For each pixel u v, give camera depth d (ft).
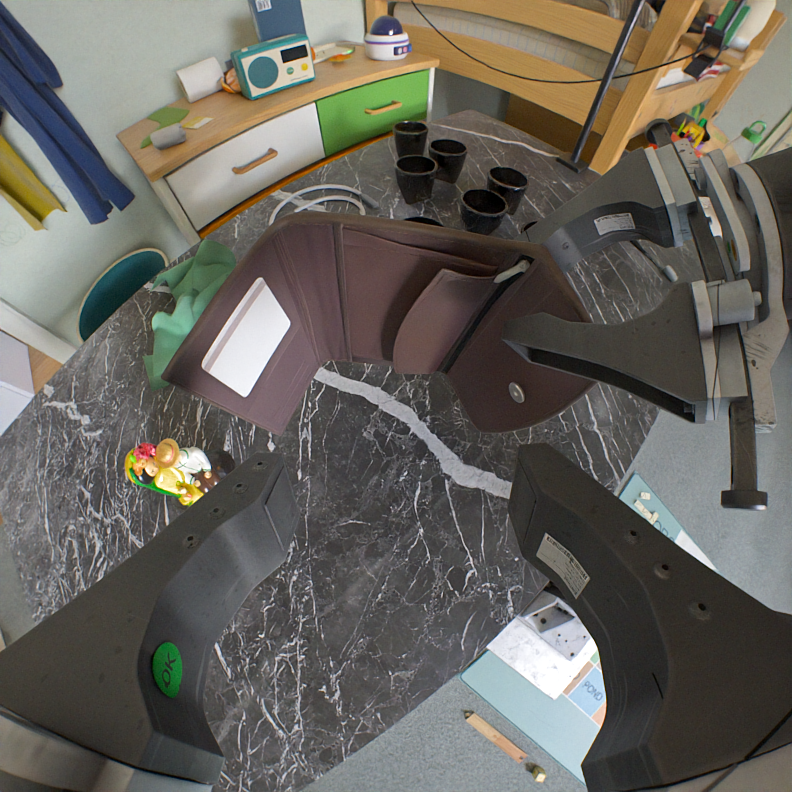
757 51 0.929
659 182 0.294
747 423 0.202
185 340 0.351
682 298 0.256
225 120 1.604
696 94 2.251
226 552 0.221
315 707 0.831
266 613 0.955
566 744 2.332
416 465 1.134
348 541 1.048
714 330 0.231
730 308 0.198
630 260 1.484
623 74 1.498
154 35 1.471
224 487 0.254
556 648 1.567
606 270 1.448
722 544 3.016
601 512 0.201
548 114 4.167
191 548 0.192
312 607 0.967
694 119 2.557
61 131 1.350
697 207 0.266
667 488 3.350
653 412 1.175
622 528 0.184
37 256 2.000
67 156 1.544
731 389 0.209
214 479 0.918
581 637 1.578
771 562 2.834
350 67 1.908
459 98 4.136
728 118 3.589
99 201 1.951
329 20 2.170
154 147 1.563
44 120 1.226
